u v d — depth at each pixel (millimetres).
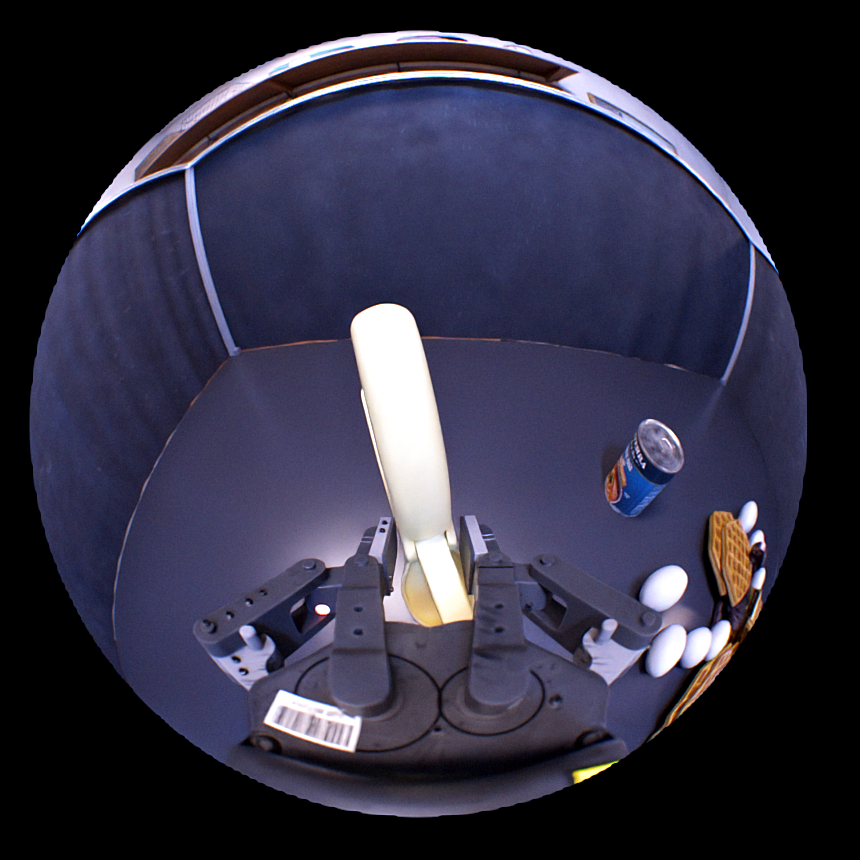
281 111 194
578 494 345
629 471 282
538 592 79
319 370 583
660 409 445
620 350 578
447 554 116
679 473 333
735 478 276
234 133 196
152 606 199
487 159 325
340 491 378
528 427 438
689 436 384
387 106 236
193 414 523
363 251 503
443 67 240
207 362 602
